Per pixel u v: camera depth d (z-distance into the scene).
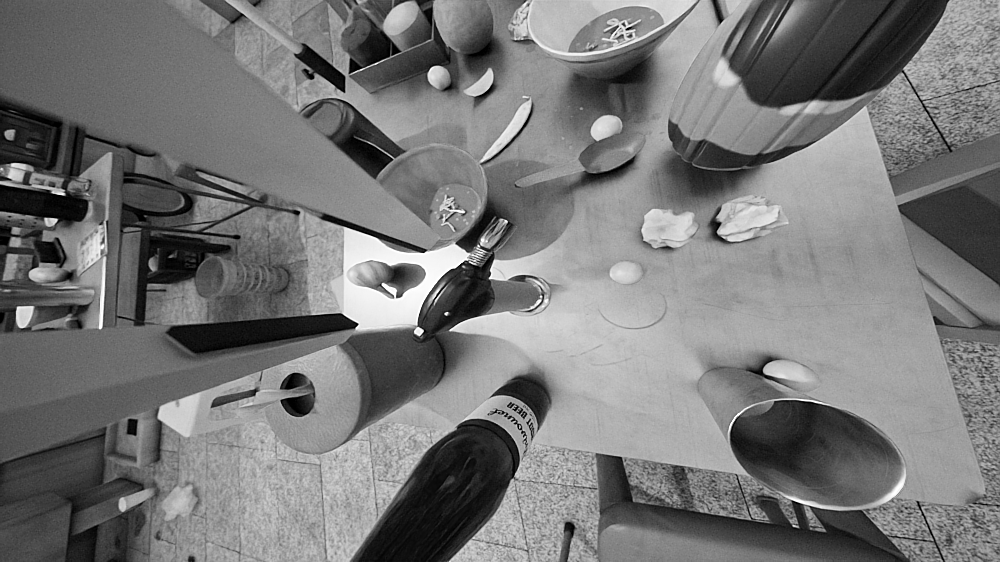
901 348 0.181
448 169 0.287
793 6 0.109
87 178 0.833
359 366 0.207
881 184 0.194
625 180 0.257
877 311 0.187
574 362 0.256
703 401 0.217
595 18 0.266
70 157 1.326
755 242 0.216
